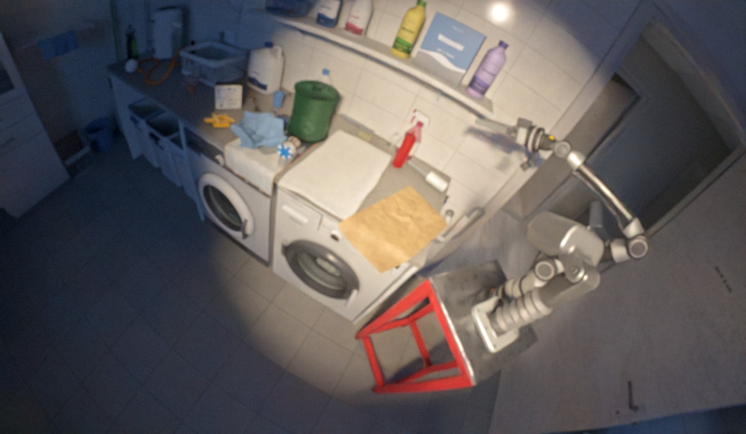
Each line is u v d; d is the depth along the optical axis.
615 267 1.084
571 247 0.198
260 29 1.176
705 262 0.503
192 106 1.021
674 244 0.713
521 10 0.692
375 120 1.282
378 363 1.396
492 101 0.961
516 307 0.241
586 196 2.304
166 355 1.001
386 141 1.315
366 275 1.097
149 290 1.175
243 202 1.149
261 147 0.985
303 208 0.979
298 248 1.112
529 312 0.224
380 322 1.147
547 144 0.512
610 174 2.020
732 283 0.353
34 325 0.643
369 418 1.154
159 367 0.941
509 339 0.265
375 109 1.242
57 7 0.668
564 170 2.502
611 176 2.024
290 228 1.124
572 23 0.623
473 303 0.786
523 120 0.550
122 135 1.778
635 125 1.606
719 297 0.388
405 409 1.237
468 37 0.738
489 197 1.267
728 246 0.411
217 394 0.988
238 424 0.924
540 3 0.639
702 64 0.382
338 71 1.186
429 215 1.044
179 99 1.026
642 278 0.849
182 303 1.222
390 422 1.164
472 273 0.885
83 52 1.062
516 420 1.088
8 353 0.464
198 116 0.989
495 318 0.268
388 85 1.135
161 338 1.045
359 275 1.121
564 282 0.196
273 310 1.413
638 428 0.479
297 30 1.043
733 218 0.414
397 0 0.863
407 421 1.188
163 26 1.069
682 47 0.408
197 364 1.047
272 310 1.411
